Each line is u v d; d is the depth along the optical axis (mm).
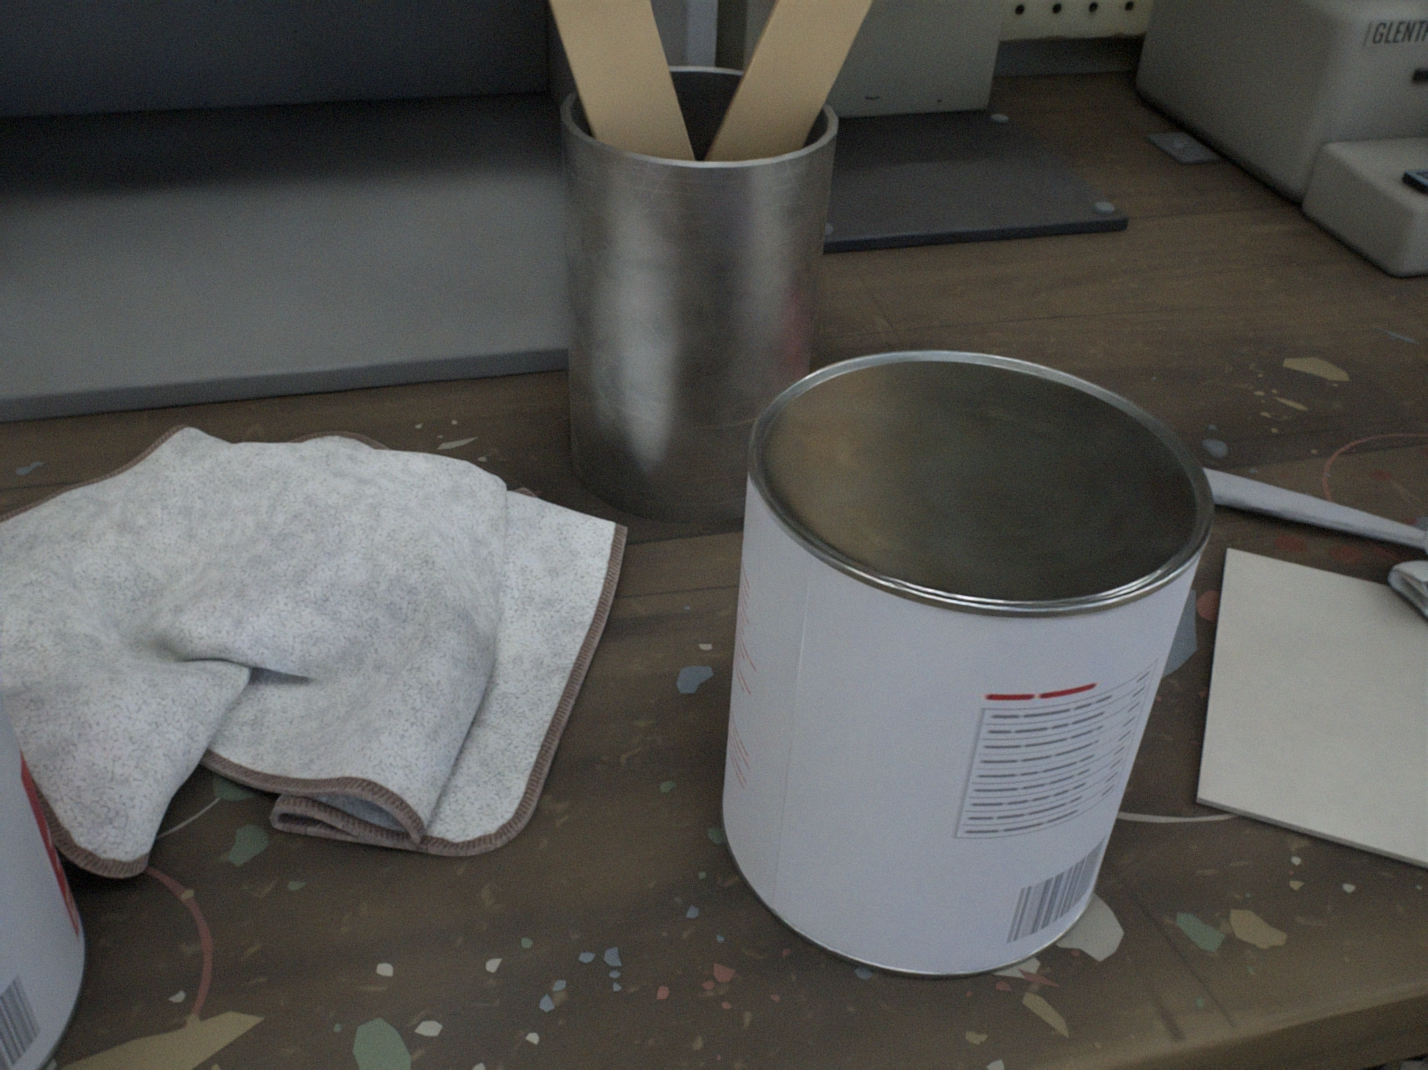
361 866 359
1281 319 630
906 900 323
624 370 454
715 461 470
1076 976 341
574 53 410
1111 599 273
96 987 327
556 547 449
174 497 433
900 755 297
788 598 296
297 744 380
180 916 344
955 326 611
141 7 708
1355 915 360
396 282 595
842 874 326
